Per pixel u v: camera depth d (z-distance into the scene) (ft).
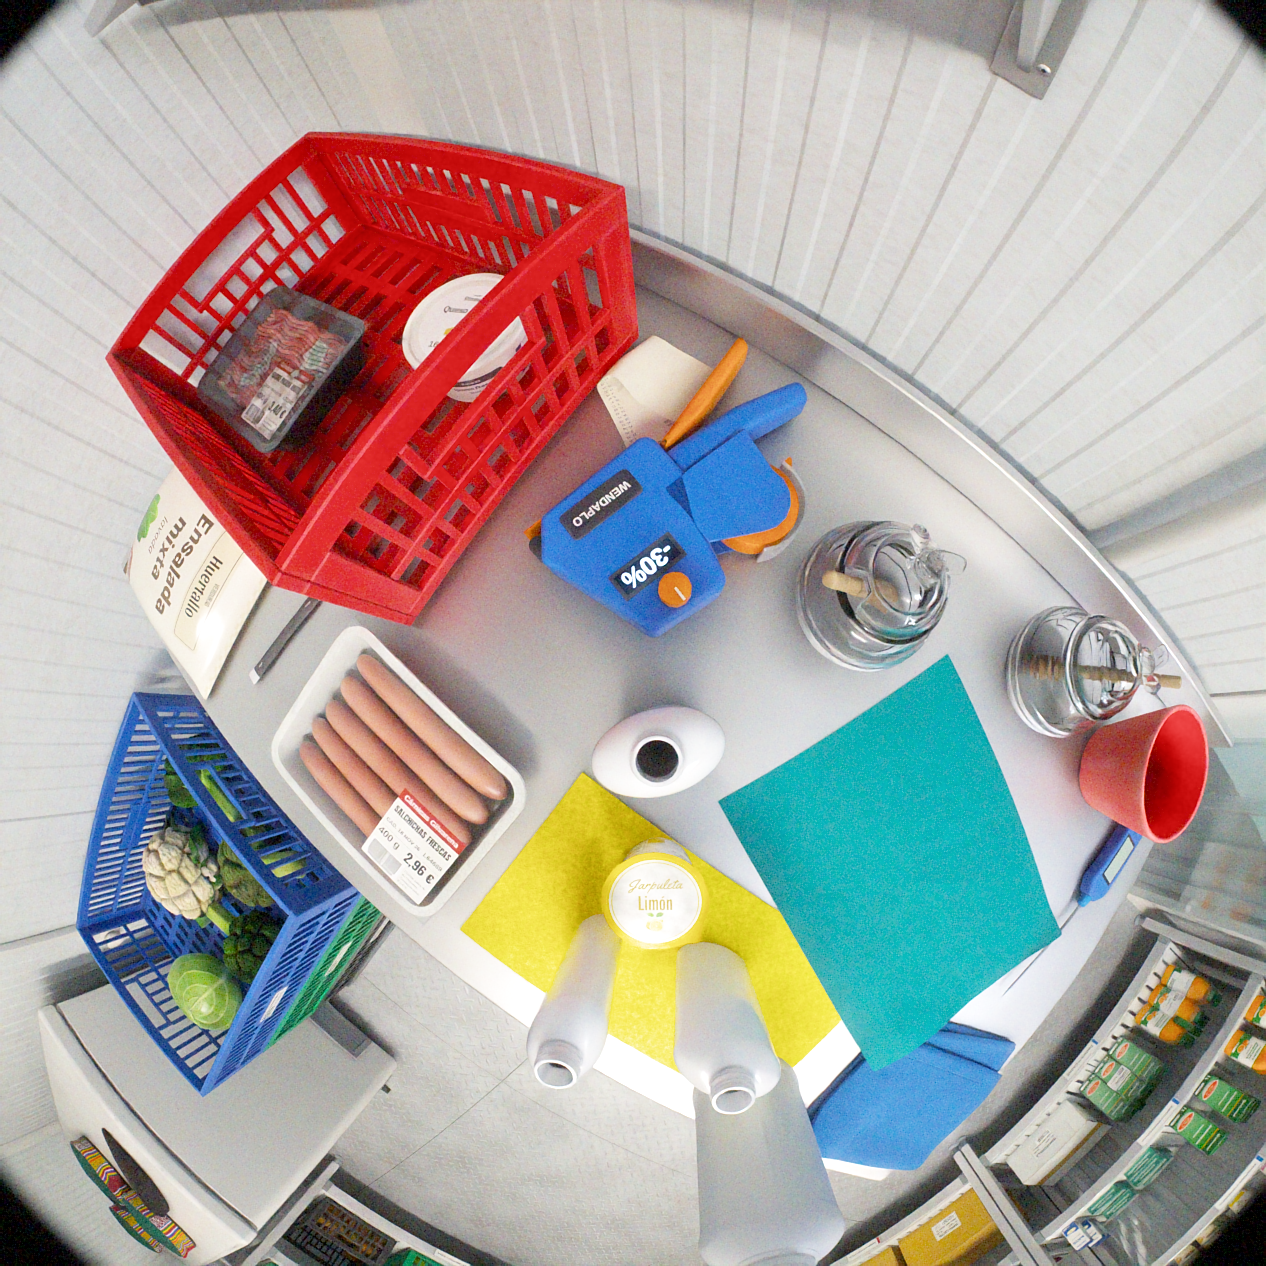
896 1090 0.988
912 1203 2.849
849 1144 0.949
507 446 1.164
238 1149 1.465
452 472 1.299
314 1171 3.237
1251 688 0.900
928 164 0.691
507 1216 3.142
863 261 1.057
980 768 1.153
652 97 0.896
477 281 1.187
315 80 0.892
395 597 1.119
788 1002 1.094
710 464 1.151
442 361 0.784
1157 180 0.330
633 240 1.209
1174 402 0.665
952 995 1.057
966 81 0.453
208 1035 1.770
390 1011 3.620
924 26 0.387
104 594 1.484
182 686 2.210
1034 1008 1.021
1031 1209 1.878
